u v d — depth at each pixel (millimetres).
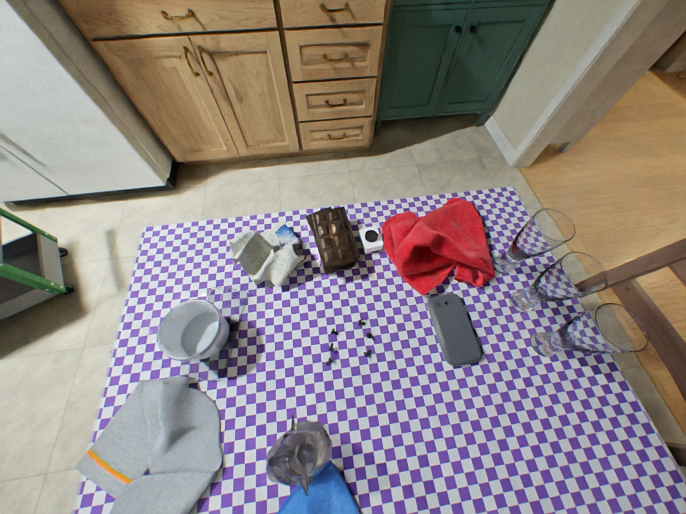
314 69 1210
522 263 557
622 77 1355
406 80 1534
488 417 425
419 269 504
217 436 405
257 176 1660
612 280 648
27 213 1498
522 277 542
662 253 555
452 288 528
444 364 461
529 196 1622
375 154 1770
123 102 1217
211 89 1219
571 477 391
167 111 1277
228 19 1009
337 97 1344
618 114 2020
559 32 1309
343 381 446
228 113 1330
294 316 496
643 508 376
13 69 919
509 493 382
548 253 570
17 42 859
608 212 1575
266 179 1649
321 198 1586
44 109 1045
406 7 1226
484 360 466
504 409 431
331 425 416
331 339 478
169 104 1250
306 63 1188
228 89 1235
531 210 1571
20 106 1023
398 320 496
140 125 1320
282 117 1394
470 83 1609
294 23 1050
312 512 358
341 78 1282
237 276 532
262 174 1668
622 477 392
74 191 1417
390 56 1401
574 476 392
